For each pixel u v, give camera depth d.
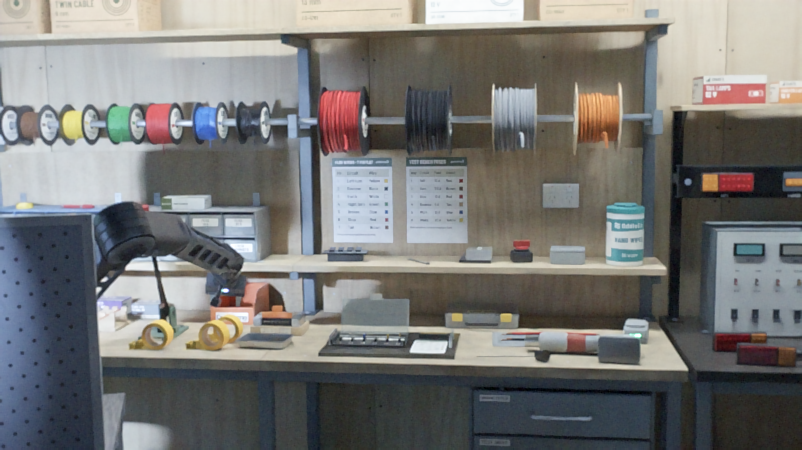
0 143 3.085
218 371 2.631
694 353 2.581
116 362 2.638
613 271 2.803
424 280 3.113
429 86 3.089
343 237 3.130
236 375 2.625
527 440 2.518
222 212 2.994
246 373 2.620
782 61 2.928
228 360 2.590
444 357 2.550
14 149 3.321
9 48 3.274
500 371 2.488
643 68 2.988
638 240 2.820
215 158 3.157
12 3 2.940
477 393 2.520
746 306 2.748
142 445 3.405
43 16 2.965
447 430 3.237
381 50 3.095
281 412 3.313
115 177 3.215
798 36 2.912
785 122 2.951
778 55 2.927
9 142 3.077
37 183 3.257
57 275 1.877
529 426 2.512
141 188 3.207
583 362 2.503
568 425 2.497
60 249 1.872
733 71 2.952
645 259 2.958
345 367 2.546
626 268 2.797
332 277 3.155
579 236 3.023
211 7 3.156
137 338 2.842
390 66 3.098
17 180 3.266
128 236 1.921
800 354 2.490
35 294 1.871
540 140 3.063
